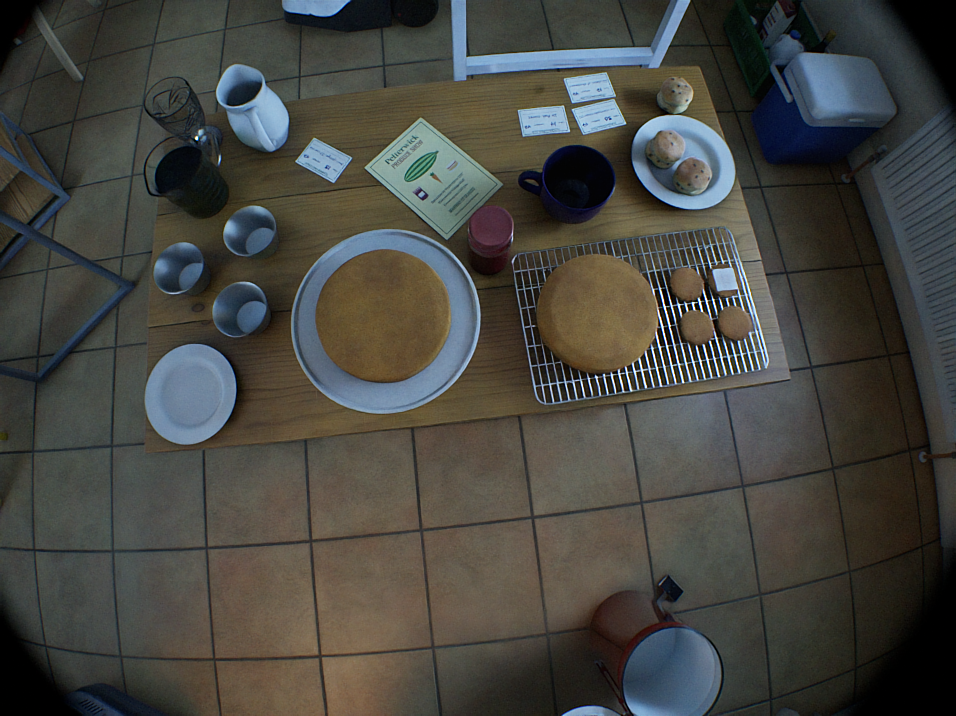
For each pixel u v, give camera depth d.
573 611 1.360
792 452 1.460
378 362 0.635
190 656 1.326
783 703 1.274
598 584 1.377
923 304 1.385
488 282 0.799
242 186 0.846
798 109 1.478
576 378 0.760
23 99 1.839
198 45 1.866
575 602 1.366
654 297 0.741
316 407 0.752
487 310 0.787
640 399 0.752
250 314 0.786
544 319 0.733
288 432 0.743
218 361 0.753
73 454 1.471
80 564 1.386
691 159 0.799
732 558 1.387
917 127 1.363
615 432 1.482
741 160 1.711
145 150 1.744
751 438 1.473
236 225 0.786
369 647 1.340
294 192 0.841
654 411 1.497
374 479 1.455
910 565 1.359
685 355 0.767
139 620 1.349
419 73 1.806
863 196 1.666
